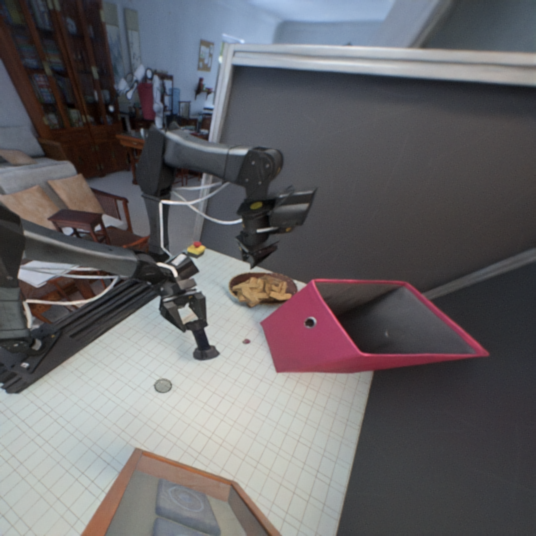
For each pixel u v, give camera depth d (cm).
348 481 42.3
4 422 45.4
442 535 27.2
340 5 372.4
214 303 73.6
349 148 46.4
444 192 44.5
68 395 50.0
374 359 35.9
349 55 35.8
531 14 127.9
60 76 275.5
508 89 32.3
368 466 41.2
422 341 42.5
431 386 42.8
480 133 36.6
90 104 329.0
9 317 33.5
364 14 403.9
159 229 51.5
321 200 57.4
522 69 29.9
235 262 91.1
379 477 38.2
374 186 49.4
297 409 51.2
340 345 36.0
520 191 39.4
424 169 43.3
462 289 55.1
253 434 46.9
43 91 264.3
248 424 48.2
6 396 48.9
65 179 175.4
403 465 36.5
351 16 421.1
